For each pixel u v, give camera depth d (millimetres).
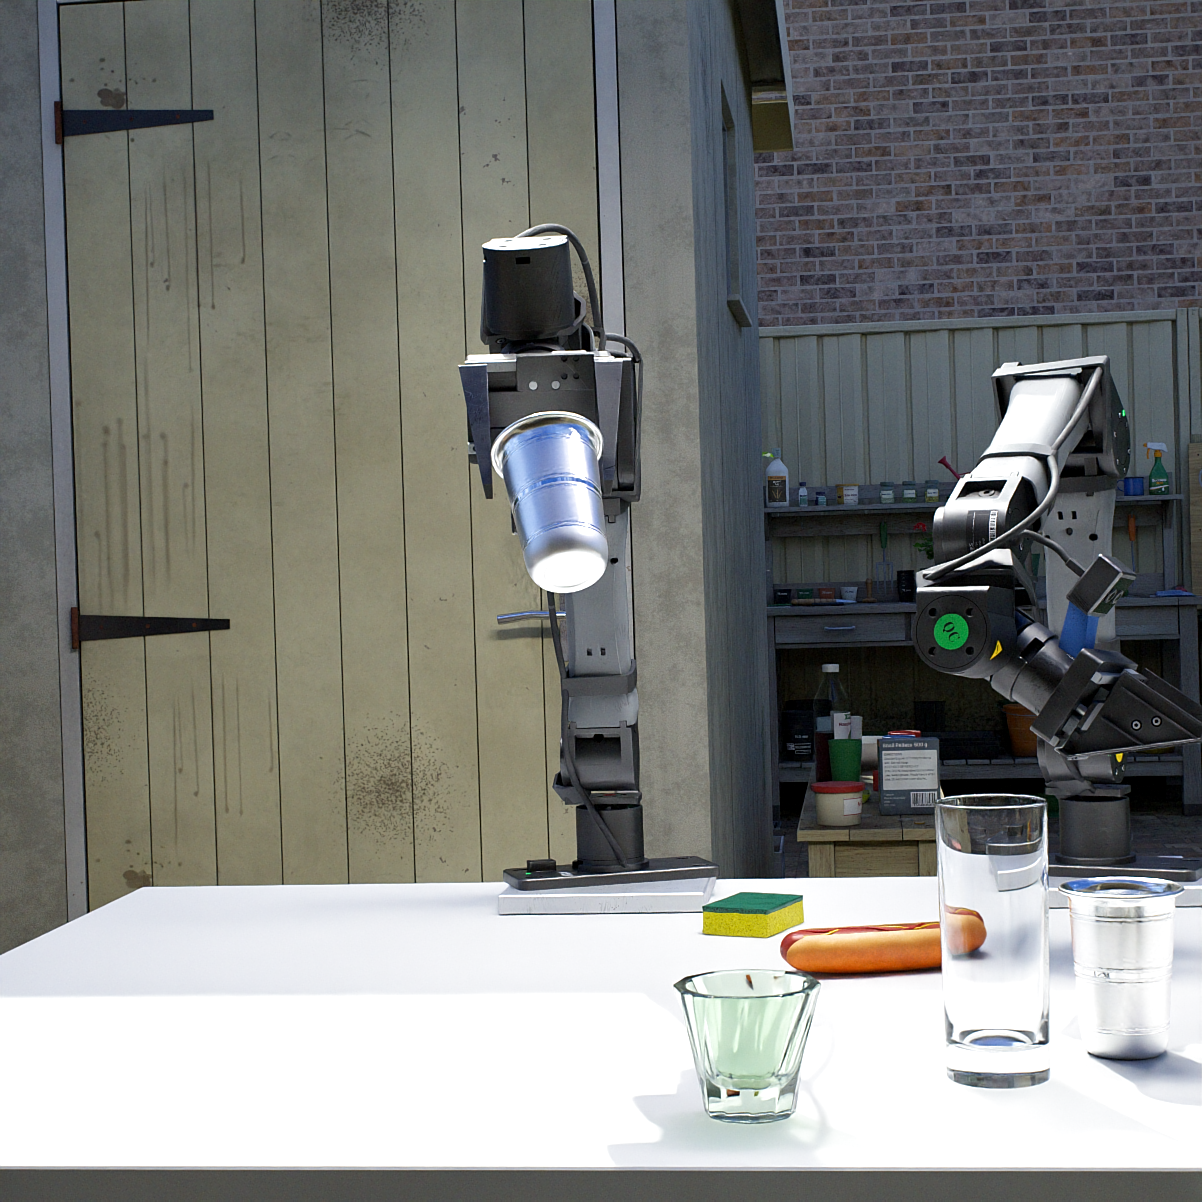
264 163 3467
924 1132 1107
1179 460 9082
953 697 9199
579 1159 1076
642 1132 1123
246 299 3474
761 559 5367
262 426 3474
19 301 3526
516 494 1321
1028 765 8536
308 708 3473
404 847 3457
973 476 1645
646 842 3413
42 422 3524
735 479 4337
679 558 3398
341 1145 1115
